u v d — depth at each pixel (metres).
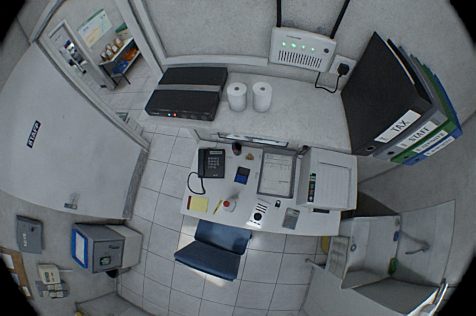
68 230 0.828
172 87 0.525
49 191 0.618
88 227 1.050
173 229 1.705
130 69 3.008
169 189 1.900
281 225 1.019
